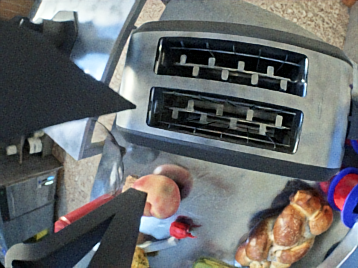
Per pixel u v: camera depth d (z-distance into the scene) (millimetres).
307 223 269
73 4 400
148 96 193
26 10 1728
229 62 263
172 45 217
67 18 397
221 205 363
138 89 196
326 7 904
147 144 207
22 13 1696
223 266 370
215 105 317
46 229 1842
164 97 226
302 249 253
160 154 392
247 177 344
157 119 219
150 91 194
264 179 334
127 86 203
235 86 167
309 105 148
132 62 198
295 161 156
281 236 266
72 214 319
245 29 162
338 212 285
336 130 141
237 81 306
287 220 269
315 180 158
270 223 305
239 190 350
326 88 140
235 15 321
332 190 286
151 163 400
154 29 185
